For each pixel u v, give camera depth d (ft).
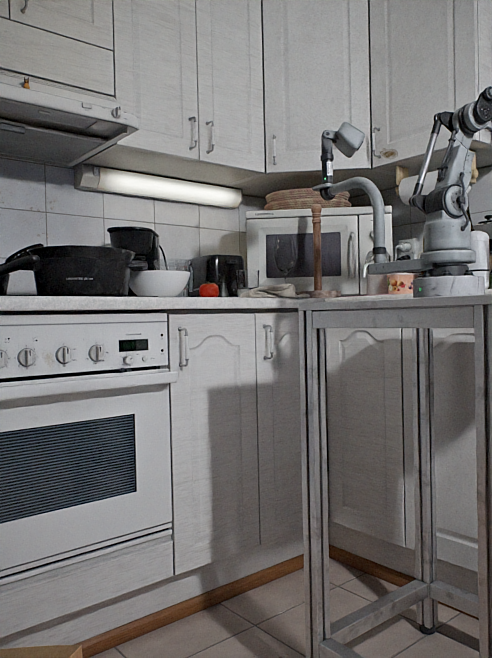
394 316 3.437
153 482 4.836
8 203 5.984
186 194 7.151
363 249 6.767
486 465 3.013
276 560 6.051
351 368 5.925
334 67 6.734
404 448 5.448
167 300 4.822
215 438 5.260
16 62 4.988
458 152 3.919
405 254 7.523
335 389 6.104
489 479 3.013
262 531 5.623
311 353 3.983
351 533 6.287
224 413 5.326
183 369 5.038
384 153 6.566
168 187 6.944
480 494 3.031
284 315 5.817
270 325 5.569
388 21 6.490
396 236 7.766
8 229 5.984
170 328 4.954
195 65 6.190
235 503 5.408
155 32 5.875
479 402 3.021
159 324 4.884
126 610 4.934
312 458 4.004
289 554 6.172
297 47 6.770
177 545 4.995
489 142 5.866
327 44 6.736
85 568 4.457
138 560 4.752
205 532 5.186
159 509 4.873
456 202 3.834
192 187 7.165
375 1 6.608
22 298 4.062
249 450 5.519
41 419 4.234
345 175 7.058
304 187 7.664
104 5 5.516
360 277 6.779
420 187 4.045
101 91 5.495
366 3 6.686
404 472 5.481
